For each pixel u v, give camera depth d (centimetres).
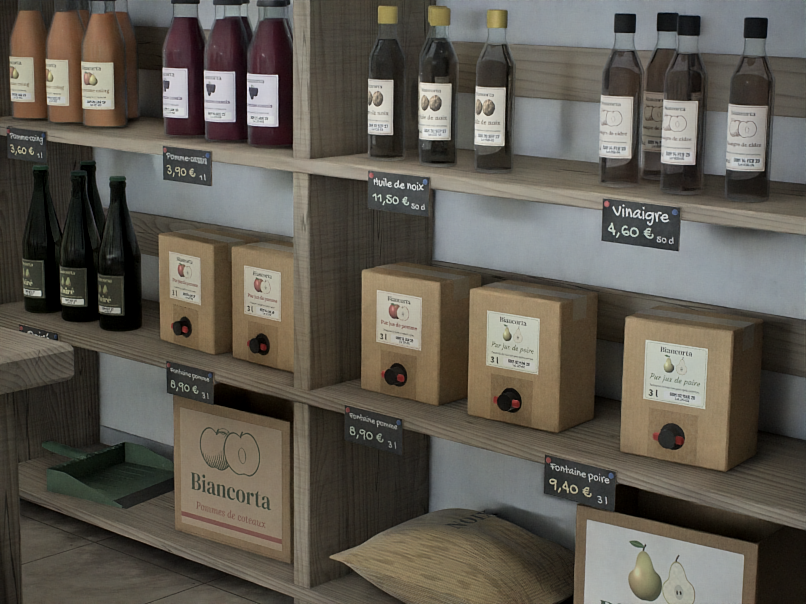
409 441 308.0
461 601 272.2
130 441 374.0
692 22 234.5
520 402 264.3
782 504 227.6
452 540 279.1
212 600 302.7
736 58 257.6
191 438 316.1
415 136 297.4
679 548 245.8
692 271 269.7
